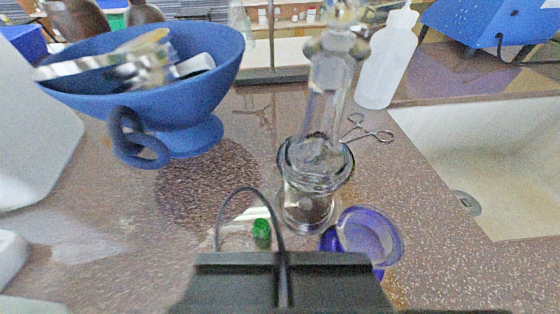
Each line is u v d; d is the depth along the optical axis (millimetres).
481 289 208
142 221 269
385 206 273
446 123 509
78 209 284
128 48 286
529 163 551
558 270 217
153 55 244
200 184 307
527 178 547
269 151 349
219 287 56
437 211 266
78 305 208
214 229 259
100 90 304
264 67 514
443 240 241
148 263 234
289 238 248
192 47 370
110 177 321
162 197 293
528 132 546
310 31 774
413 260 228
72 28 525
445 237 244
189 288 56
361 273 59
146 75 272
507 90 457
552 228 459
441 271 219
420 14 4036
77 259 239
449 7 590
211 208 279
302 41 623
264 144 361
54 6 493
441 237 244
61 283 222
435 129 522
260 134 380
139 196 295
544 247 233
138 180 315
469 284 211
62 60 275
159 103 206
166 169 329
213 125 376
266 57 549
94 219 273
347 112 419
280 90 486
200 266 62
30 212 283
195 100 229
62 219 274
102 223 268
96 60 203
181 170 326
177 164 335
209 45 359
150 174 322
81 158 351
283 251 138
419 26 777
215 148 358
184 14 2119
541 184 527
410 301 203
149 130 268
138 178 318
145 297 211
